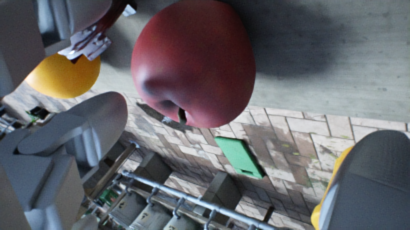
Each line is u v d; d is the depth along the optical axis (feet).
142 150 11.322
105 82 1.141
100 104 0.453
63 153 0.377
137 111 8.893
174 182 12.092
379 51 0.479
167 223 9.043
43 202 0.309
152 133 9.514
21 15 0.251
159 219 8.854
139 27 0.774
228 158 7.610
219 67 0.475
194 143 8.364
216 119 0.518
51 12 0.323
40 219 0.314
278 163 6.728
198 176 10.102
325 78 0.574
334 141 5.200
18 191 0.310
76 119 0.410
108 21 0.604
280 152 6.357
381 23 0.446
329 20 0.486
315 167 6.075
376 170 0.219
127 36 0.834
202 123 0.534
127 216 9.391
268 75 0.650
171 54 0.471
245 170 7.814
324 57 0.541
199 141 8.091
